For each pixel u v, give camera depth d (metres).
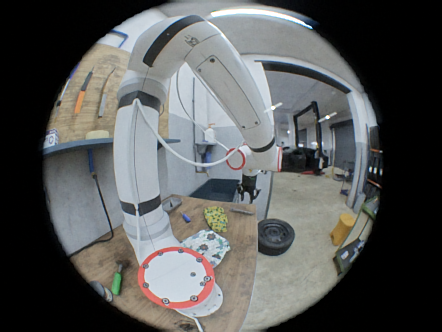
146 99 0.125
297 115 5.184
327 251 0.417
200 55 0.078
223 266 0.240
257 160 0.281
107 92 0.226
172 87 0.742
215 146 1.638
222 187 1.649
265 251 0.869
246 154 0.322
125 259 0.187
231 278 0.189
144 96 0.120
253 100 0.133
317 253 0.512
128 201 0.129
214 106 1.515
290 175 4.124
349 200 0.822
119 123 0.112
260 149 0.223
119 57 0.161
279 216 1.584
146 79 0.106
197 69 0.103
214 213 0.523
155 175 0.172
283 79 2.953
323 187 2.226
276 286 0.392
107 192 0.336
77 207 0.144
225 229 0.429
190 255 0.125
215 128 1.583
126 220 0.137
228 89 0.121
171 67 0.110
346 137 2.905
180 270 0.094
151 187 0.159
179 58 0.090
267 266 0.698
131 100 0.107
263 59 1.011
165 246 0.141
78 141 0.121
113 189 0.374
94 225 0.214
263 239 0.966
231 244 0.341
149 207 0.152
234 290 0.142
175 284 0.068
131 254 0.224
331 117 4.210
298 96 3.971
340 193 1.431
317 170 3.508
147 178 0.151
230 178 1.651
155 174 0.172
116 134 0.115
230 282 0.174
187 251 0.133
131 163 0.128
